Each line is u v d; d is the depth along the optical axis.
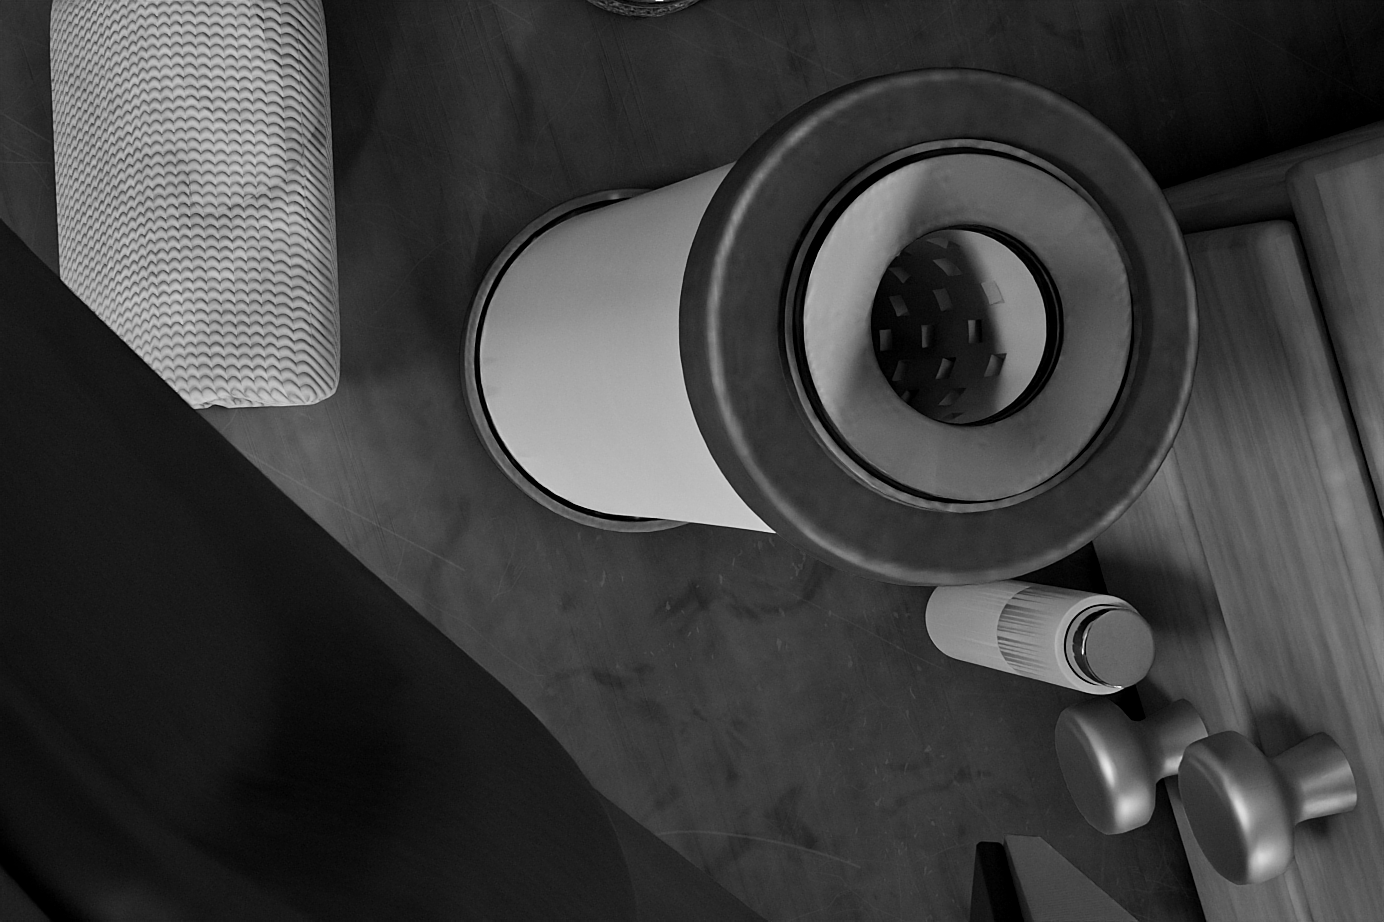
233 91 0.569
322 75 0.583
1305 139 0.678
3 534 0.053
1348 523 0.526
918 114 0.403
